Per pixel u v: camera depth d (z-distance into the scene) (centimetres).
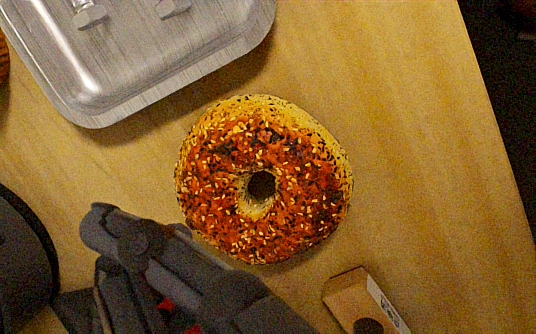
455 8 20.7
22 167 31.7
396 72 22.6
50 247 34.2
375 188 25.6
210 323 10.5
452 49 21.5
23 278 30.9
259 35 21.0
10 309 30.1
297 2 22.3
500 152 23.0
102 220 12.8
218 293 10.7
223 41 22.7
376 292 27.2
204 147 22.8
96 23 24.4
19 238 31.0
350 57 22.8
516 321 27.1
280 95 24.6
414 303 28.4
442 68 22.0
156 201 30.1
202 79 25.4
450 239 25.8
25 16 24.9
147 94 23.8
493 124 22.5
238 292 10.6
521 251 25.1
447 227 25.6
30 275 31.5
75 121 25.8
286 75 24.1
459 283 27.0
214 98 25.7
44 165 31.1
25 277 31.1
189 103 26.2
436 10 21.0
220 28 23.4
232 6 22.9
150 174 29.2
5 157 31.7
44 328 39.3
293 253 24.8
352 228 27.2
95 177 30.5
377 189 25.6
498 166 23.4
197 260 11.7
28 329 40.0
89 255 33.9
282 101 23.2
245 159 22.4
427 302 28.1
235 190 24.5
